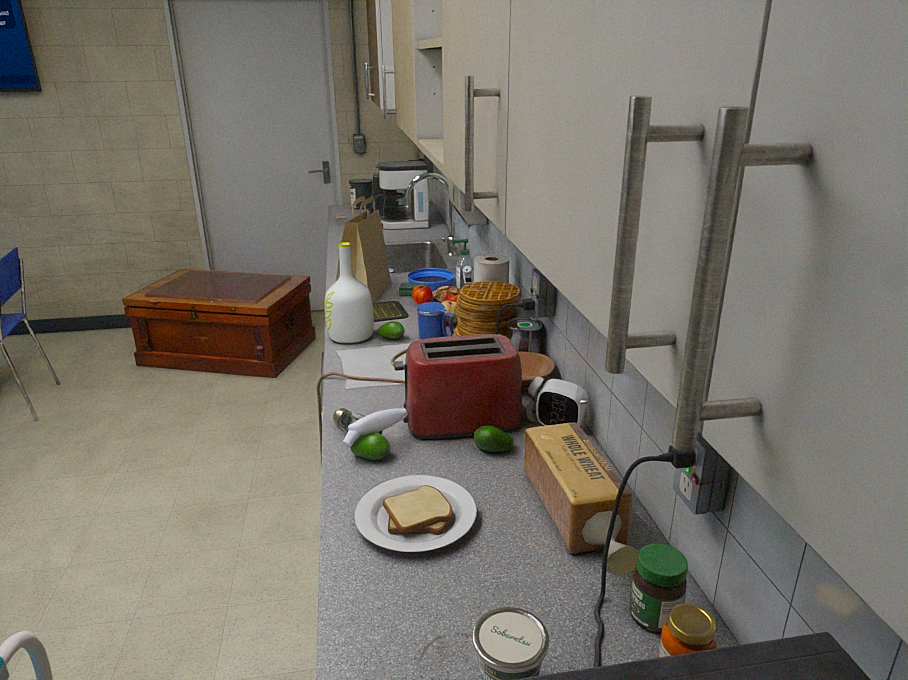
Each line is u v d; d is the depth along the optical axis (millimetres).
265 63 4192
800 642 628
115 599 2283
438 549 1175
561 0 587
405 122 1987
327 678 932
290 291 3968
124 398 3642
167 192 4316
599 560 1146
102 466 3032
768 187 321
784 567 859
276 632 2146
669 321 431
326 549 1177
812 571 806
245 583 2348
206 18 4043
